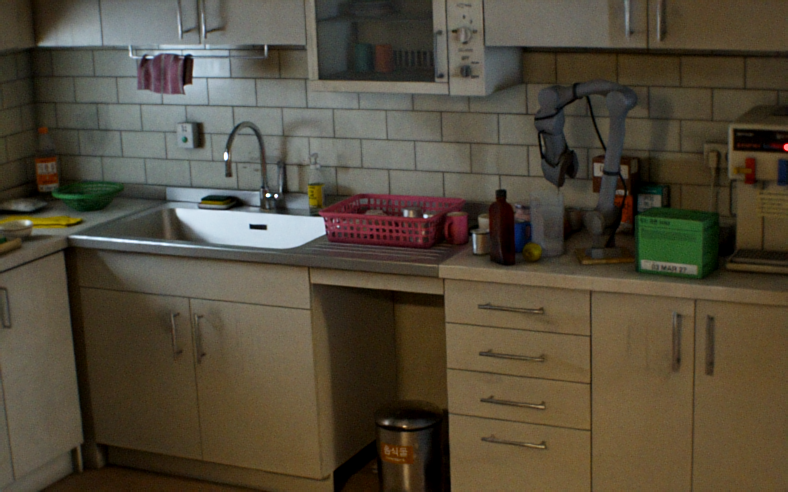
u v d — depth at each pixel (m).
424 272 4.203
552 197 4.606
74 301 4.878
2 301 4.534
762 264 3.921
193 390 4.731
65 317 4.826
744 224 4.039
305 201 5.008
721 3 3.903
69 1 4.890
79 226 4.902
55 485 4.877
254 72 4.992
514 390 4.199
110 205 5.226
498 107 4.616
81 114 5.375
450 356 4.268
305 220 4.913
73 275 4.853
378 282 4.323
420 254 4.318
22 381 4.646
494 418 4.261
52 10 4.932
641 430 4.047
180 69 4.782
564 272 4.030
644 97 4.391
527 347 4.148
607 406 4.077
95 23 4.862
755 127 3.855
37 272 4.680
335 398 4.636
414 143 4.781
